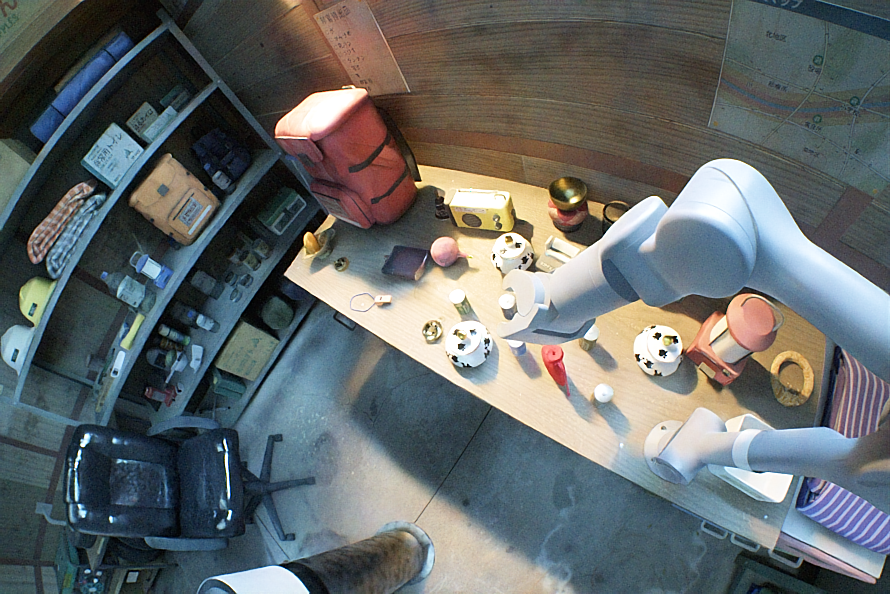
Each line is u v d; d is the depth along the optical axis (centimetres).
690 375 48.0
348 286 90.4
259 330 176.0
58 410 112.2
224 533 96.6
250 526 149.9
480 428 134.8
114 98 93.2
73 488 71.2
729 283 12.9
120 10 69.5
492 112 68.3
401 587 111.4
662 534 85.6
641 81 40.1
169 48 101.7
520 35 46.0
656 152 50.2
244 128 157.9
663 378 50.2
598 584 86.1
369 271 90.0
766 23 17.3
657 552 83.0
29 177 56.8
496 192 73.0
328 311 200.2
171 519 103.4
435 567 111.9
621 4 30.4
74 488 71.5
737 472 36.2
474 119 73.7
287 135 71.5
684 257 14.7
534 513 109.8
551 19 39.9
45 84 60.2
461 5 45.7
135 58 73.4
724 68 27.4
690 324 51.8
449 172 97.4
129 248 131.3
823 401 37.2
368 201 83.8
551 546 100.9
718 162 13.3
